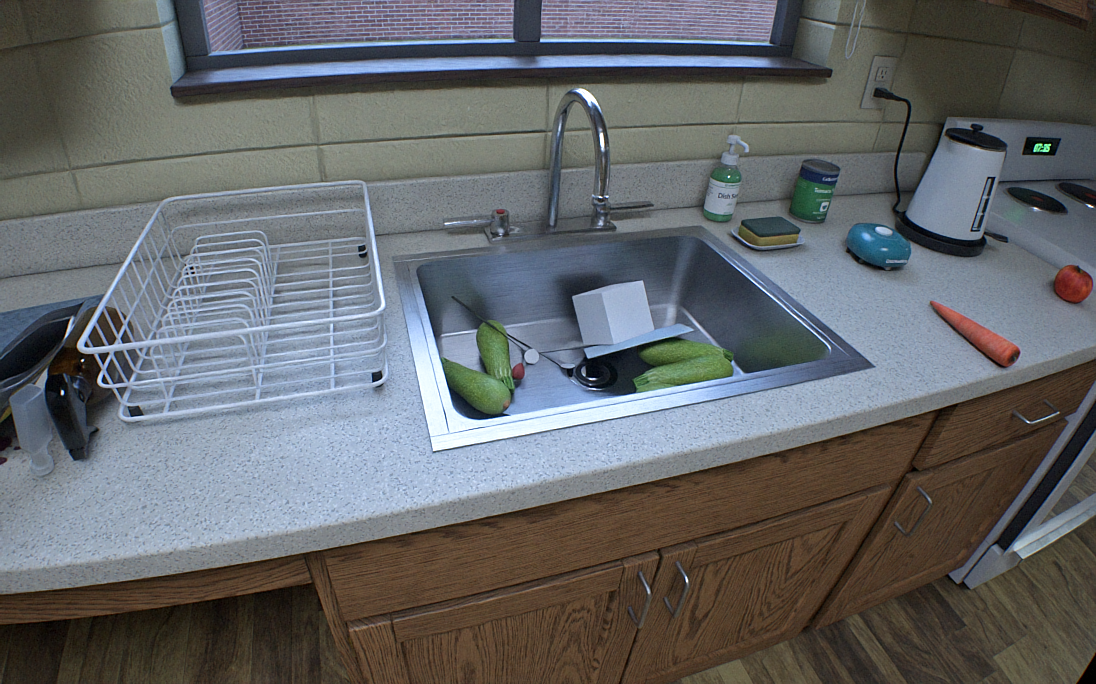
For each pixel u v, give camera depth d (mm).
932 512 1031
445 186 1034
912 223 1109
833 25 1089
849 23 1089
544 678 931
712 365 907
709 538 815
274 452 604
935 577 1251
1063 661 1137
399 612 711
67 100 805
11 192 846
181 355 705
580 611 829
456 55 1040
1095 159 1426
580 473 594
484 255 993
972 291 942
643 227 1113
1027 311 891
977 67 1232
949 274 992
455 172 1046
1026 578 1364
